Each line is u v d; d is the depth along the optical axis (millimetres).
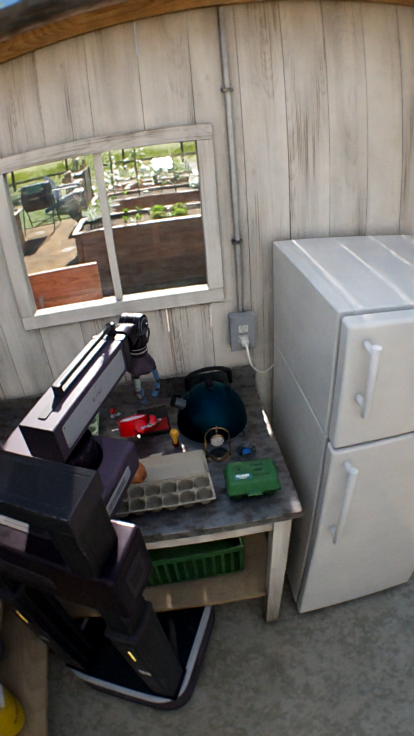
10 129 1055
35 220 9081
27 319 1394
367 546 1400
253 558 1681
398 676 1340
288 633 1615
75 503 609
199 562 1681
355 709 1254
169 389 1635
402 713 1186
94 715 1308
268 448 1390
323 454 1171
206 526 1152
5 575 844
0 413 1585
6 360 1483
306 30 993
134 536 776
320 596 1580
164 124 1132
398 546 1455
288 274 1255
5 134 1060
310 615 1677
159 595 1559
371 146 1233
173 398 1451
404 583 1729
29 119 1051
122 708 1345
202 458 1365
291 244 1326
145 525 1166
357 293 995
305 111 1152
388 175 1295
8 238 1230
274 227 1363
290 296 1273
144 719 1303
